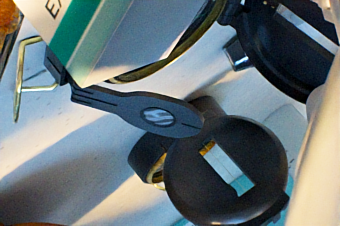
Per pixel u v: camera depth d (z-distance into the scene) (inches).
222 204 15.47
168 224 25.75
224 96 18.60
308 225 4.38
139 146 17.25
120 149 17.04
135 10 6.42
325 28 12.26
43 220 17.63
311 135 4.85
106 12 6.49
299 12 12.38
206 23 12.81
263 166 15.74
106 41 6.60
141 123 11.68
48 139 14.21
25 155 14.14
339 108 4.82
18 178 14.79
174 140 16.47
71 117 14.07
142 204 21.77
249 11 12.95
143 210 22.35
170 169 16.00
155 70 12.88
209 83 17.21
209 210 15.45
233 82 18.19
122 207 20.76
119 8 6.38
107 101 11.37
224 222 15.40
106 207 19.86
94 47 6.70
